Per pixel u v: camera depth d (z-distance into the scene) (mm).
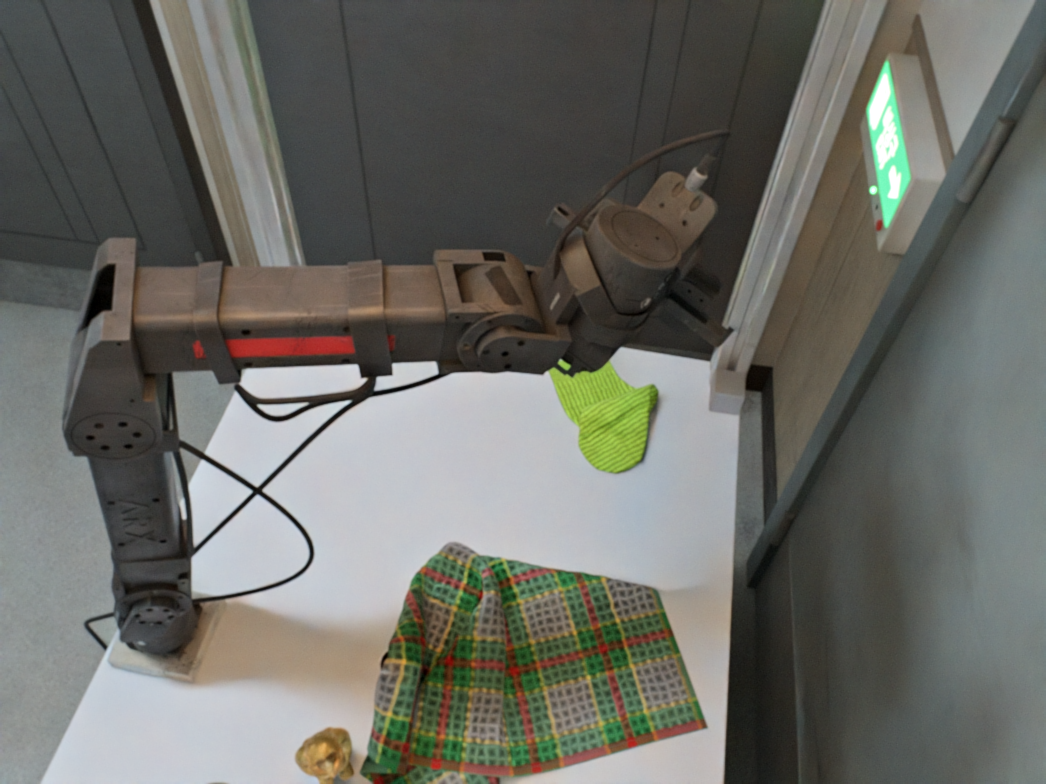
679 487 988
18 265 2035
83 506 1822
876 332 1185
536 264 1793
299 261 1078
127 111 1639
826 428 1357
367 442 1010
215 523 939
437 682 821
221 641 860
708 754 812
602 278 565
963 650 847
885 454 1129
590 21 1368
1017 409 807
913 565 993
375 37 1444
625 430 1018
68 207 1862
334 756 696
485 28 1403
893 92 1256
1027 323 810
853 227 1513
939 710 879
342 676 844
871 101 1358
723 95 1434
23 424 1942
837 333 1521
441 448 1009
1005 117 891
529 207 1678
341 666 850
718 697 844
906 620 991
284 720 817
